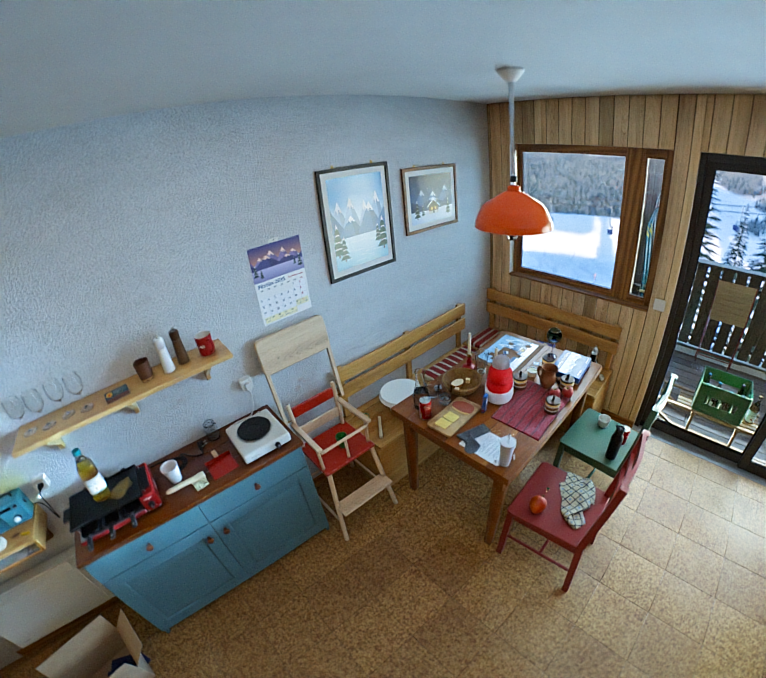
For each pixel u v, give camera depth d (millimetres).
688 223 1774
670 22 637
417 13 694
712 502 1813
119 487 1325
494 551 1883
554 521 1556
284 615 1629
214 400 1793
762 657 1032
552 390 1924
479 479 2391
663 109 1623
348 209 1992
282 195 1716
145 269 1382
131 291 1366
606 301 2409
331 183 1865
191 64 804
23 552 1086
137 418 1522
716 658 1098
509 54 1066
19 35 393
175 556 1415
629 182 2018
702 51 805
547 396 1977
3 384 1075
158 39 592
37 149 957
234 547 1638
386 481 2129
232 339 1773
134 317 1404
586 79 1417
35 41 429
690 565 1518
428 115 2160
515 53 1050
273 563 1926
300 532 1946
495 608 1575
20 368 1111
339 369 2266
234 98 1360
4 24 349
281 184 1692
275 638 1513
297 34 752
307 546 2033
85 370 1304
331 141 1788
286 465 1724
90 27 456
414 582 1773
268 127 1542
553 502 1656
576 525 1495
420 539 2025
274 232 1754
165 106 1189
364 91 1706
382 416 2432
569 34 815
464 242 2796
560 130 2165
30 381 1149
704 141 1530
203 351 1542
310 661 1409
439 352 3001
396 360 2590
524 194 1520
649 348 2253
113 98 892
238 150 1490
